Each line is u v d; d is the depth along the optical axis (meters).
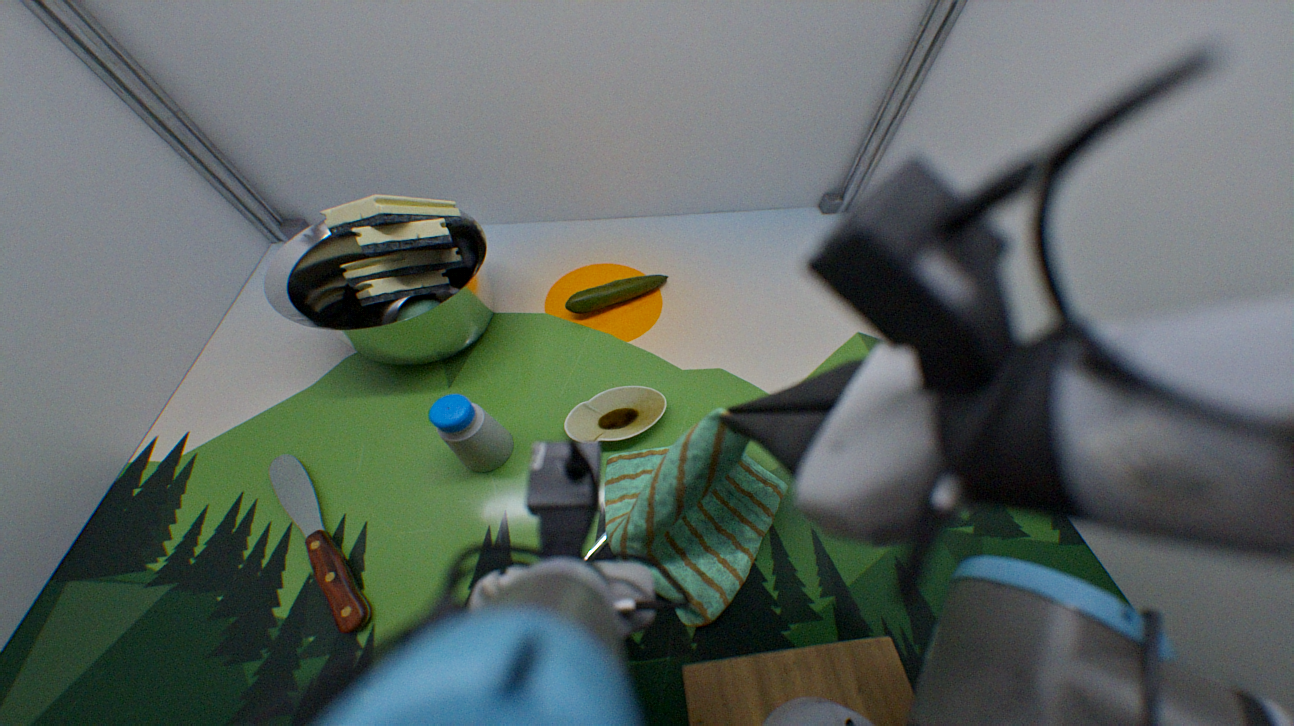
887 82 0.583
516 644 0.075
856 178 0.680
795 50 0.534
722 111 0.586
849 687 0.334
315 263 0.489
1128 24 0.352
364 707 0.066
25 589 0.367
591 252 0.664
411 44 0.482
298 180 0.601
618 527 0.371
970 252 0.105
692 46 0.515
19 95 0.395
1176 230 0.333
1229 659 0.331
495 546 0.177
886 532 0.140
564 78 0.527
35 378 0.384
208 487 0.431
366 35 0.471
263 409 0.484
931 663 0.226
